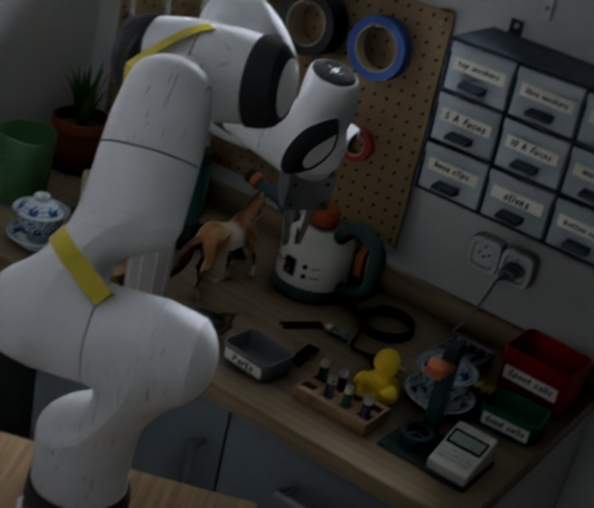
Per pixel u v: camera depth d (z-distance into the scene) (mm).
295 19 2077
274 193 2133
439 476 1672
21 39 2284
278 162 1687
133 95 1209
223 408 1804
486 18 1937
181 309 1208
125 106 1210
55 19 2339
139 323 1180
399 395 1860
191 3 2262
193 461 1873
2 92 2302
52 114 2344
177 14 2288
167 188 1202
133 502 1518
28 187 2163
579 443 2026
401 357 1970
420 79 2015
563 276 1976
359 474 1665
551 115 1753
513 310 2049
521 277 1987
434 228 2101
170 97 1204
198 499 1552
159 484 1564
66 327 1180
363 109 2098
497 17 1925
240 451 1807
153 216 1196
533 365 1876
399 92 2046
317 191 1872
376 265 1996
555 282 1987
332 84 1687
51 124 2461
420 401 1831
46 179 2193
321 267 2042
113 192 1192
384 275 2169
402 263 2159
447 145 1872
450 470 1664
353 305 2065
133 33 1307
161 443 1906
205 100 1231
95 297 1186
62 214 2039
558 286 1986
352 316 2066
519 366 1893
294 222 2103
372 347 1981
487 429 1820
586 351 1985
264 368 1794
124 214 1188
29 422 2753
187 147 1213
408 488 1640
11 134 2209
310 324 2007
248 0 1377
